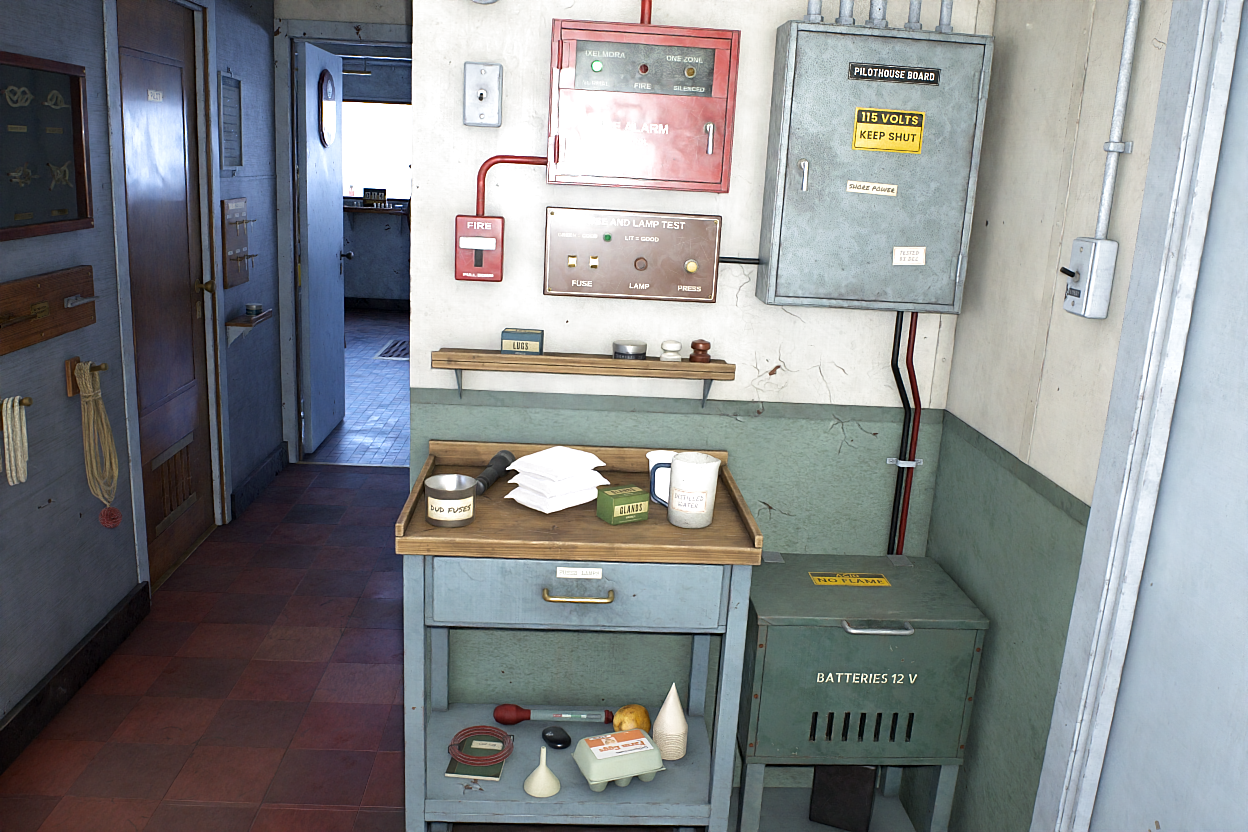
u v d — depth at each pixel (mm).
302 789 2346
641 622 1704
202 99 3555
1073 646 1497
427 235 1933
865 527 2131
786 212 1844
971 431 1925
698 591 1695
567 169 1834
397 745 2550
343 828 2218
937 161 1835
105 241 2815
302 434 5280
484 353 1863
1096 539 1446
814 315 2012
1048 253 1644
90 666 2762
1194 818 1259
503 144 1899
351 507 4243
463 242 1871
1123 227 1418
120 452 2975
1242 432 1207
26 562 2448
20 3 2296
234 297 3968
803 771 2272
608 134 1822
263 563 3619
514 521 1739
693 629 1735
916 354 2043
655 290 1961
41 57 2408
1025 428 1700
